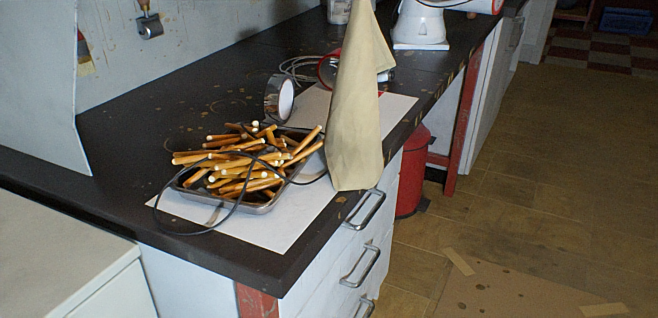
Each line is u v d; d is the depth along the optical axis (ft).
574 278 5.685
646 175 7.597
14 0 1.997
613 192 7.191
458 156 6.665
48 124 2.402
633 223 6.566
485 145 8.438
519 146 8.405
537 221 6.610
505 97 10.215
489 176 7.584
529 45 11.783
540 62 12.064
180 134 2.885
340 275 3.016
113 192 2.367
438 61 3.976
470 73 5.960
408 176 6.230
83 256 1.975
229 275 2.000
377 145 2.282
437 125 6.818
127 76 3.394
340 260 2.926
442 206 6.910
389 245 4.085
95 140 2.823
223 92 3.429
